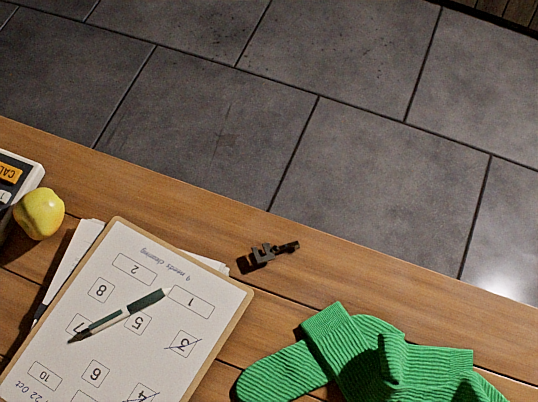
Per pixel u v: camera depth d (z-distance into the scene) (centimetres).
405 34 234.6
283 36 232.9
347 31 234.5
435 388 82.6
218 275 89.2
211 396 82.9
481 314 88.3
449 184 206.1
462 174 207.9
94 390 81.4
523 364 84.9
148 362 83.3
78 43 231.0
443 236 197.7
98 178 97.4
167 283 88.4
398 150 211.6
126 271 89.0
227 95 220.6
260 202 202.4
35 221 87.4
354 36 233.5
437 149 212.0
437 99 221.2
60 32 233.5
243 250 92.4
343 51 230.1
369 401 81.3
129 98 219.7
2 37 232.7
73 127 214.3
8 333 86.1
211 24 235.3
